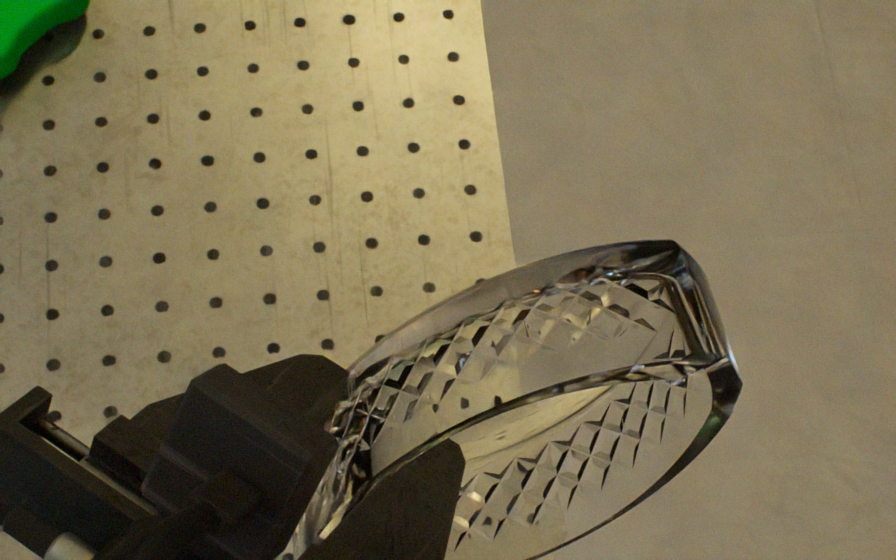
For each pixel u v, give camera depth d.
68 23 0.925
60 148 0.895
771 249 0.896
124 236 0.878
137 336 0.856
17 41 0.888
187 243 0.878
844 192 0.912
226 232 0.882
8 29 0.887
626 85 0.930
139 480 0.494
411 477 0.531
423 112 0.917
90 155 0.895
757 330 0.878
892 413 0.864
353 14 0.938
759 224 0.902
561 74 0.931
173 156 0.897
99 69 0.915
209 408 0.432
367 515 0.515
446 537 0.519
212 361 0.854
